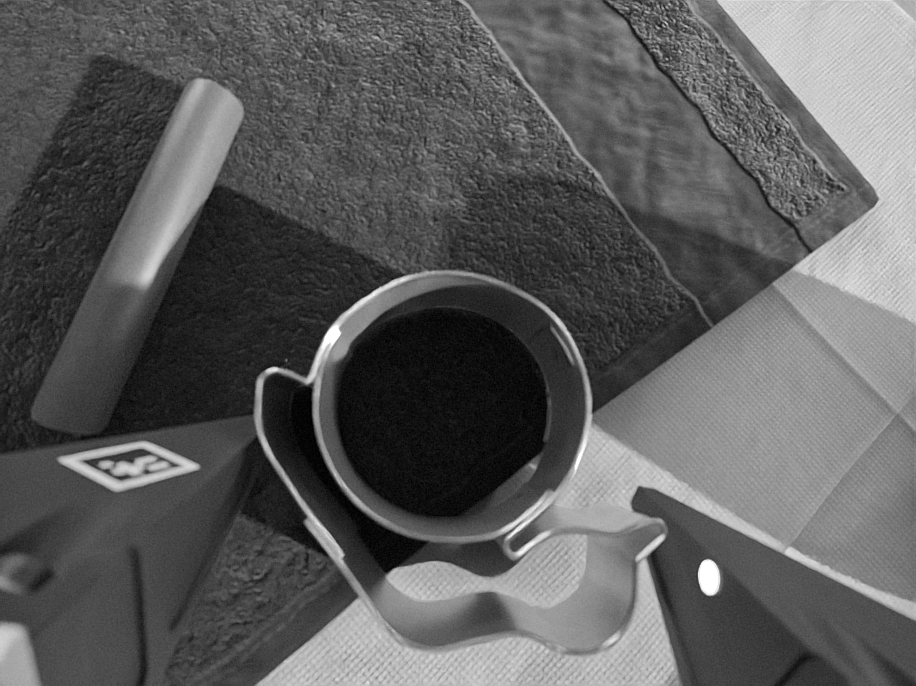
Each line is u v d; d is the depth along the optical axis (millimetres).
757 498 124
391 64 132
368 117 129
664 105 138
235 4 131
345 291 119
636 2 144
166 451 77
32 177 117
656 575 97
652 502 104
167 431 85
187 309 115
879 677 62
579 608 103
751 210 135
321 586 107
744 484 124
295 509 109
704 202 134
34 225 115
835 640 67
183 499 65
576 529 89
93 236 116
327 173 125
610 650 114
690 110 139
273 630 104
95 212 117
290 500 109
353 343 114
